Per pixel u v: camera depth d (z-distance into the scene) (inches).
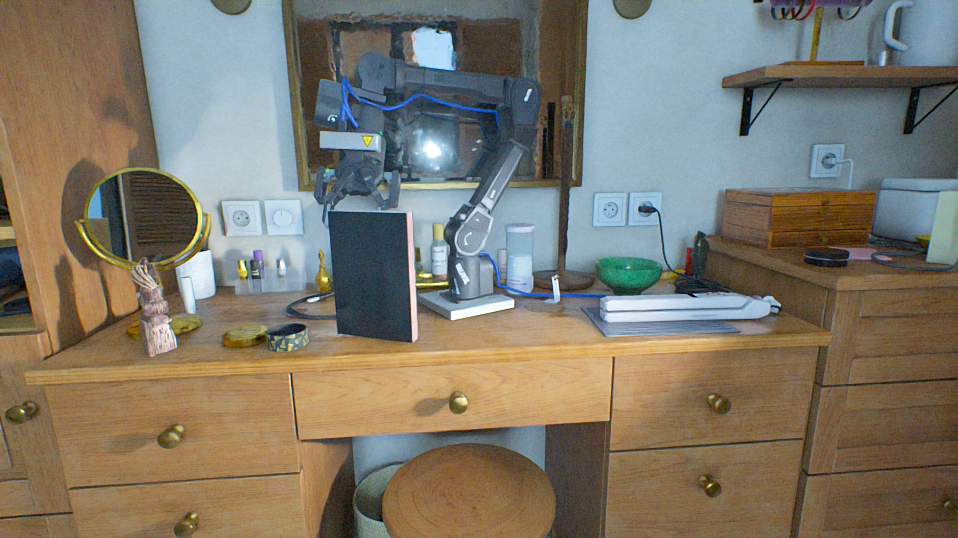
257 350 30.38
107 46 36.84
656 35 44.87
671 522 35.19
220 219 44.98
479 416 31.89
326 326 34.56
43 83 30.54
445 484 36.46
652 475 34.14
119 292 37.26
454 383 31.20
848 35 46.48
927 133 49.41
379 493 50.62
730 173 48.46
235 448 30.82
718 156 47.96
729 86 45.48
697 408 33.26
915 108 48.46
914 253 38.01
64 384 28.92
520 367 31.37
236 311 38.28
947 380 35.42
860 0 41.50
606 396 32.41
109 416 29.60
